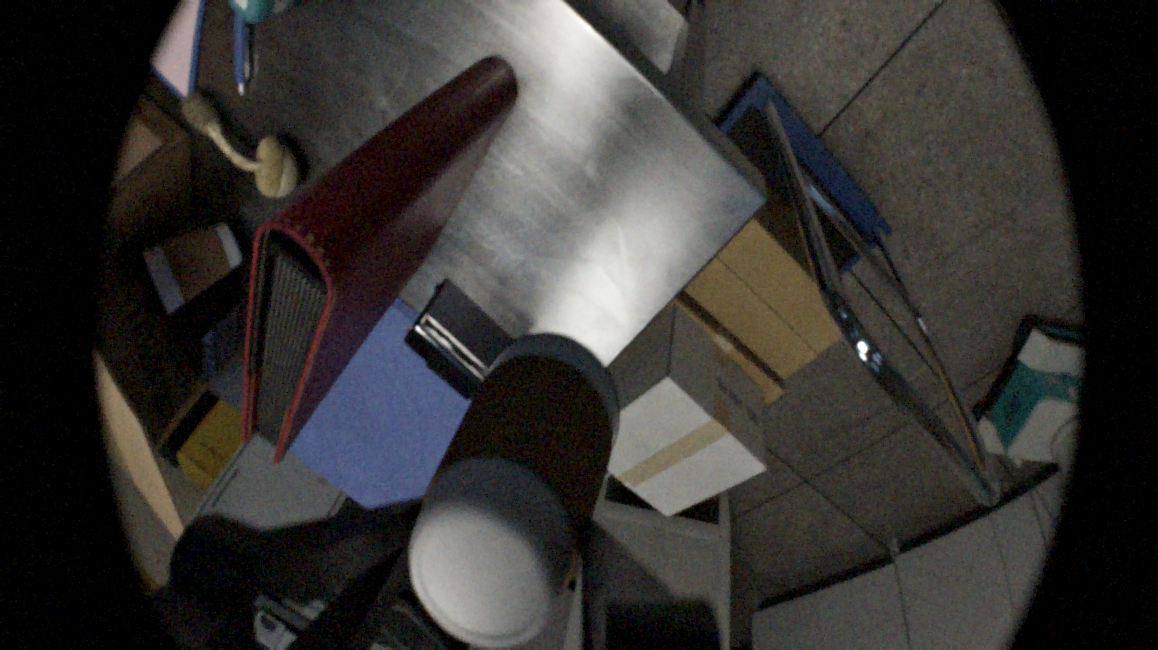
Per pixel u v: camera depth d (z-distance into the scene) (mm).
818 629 2066
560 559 116
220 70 347
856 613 1939
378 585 115
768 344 983
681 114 296
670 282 373
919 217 1133
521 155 339
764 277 891
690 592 1678
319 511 2210
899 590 1816
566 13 275
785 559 2239
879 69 965
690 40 641
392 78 324
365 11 298
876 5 893
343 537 99
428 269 427
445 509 110
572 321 423
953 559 1637
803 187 600
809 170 984
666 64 868
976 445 582
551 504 120
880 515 1876
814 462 1773
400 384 542
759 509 2036
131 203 347
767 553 2241
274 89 349
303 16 308
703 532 1836
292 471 2219
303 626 1900
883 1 884
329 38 315
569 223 363
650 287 381
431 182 217
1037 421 1113
